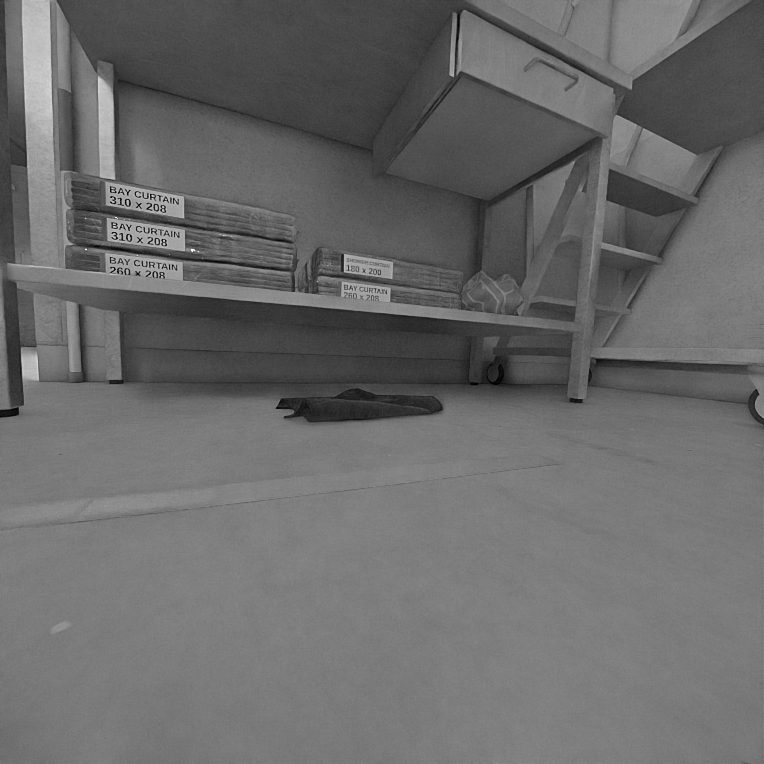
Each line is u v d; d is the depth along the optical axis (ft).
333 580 0.562
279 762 0.308
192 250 2.144
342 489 0.931
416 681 0.393
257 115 3.294
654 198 3.823
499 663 0.421
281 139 3.459
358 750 0.321
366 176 3.839
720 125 3.393
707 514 0.868
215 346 3.444
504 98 2.459
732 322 3.755
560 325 2.924
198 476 0.980
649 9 4.504
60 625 0.444
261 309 2.355
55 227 2.857
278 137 3.446
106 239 1.937
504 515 0.822
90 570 0.555
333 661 0.414
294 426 1.666
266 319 3.186
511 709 0.365
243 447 1.282
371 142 3.657
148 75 2.831
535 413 2.385
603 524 0.795
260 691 0.373
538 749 0.327
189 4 2.214
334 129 3.464
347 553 0.640
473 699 0.374
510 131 2.821
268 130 3.404
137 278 1.739
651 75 2.848
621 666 0.421
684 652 0.445
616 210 4.965
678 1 4.188
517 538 0.719
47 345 2.921
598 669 0.416
